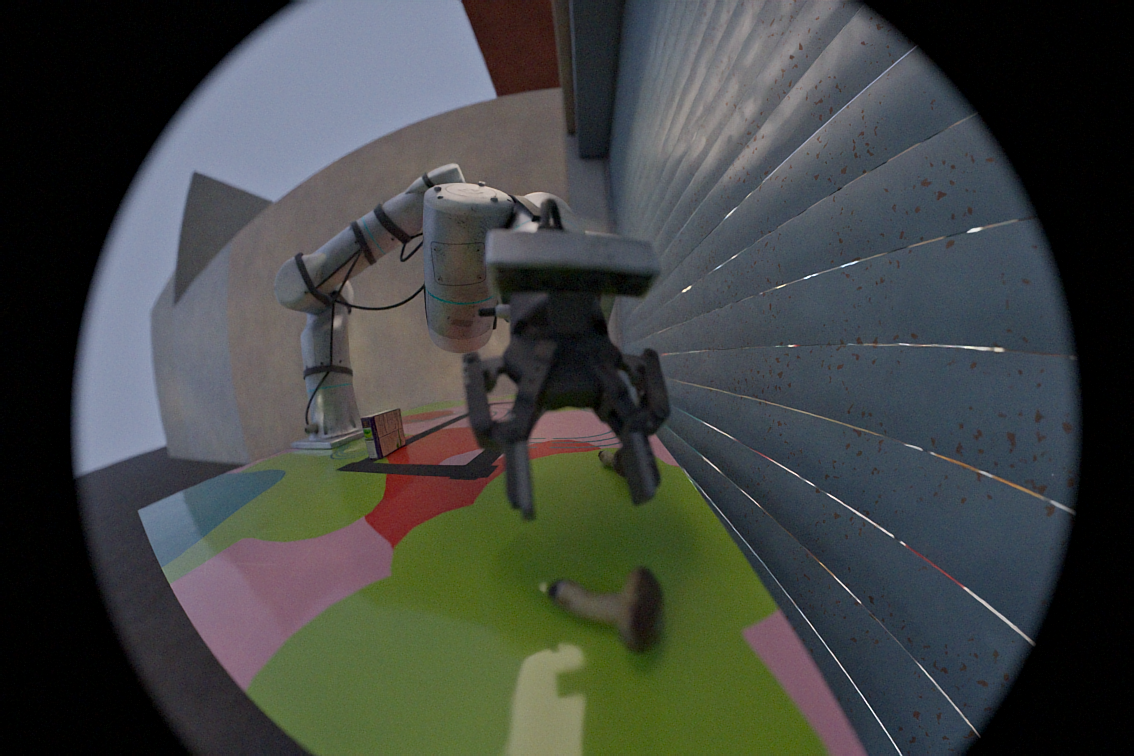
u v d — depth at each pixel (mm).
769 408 309
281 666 57
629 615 88
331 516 198
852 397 171
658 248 702
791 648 76
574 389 157
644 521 198
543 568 154
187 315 1752
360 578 130
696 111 291
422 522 203
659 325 807
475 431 133
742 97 181
